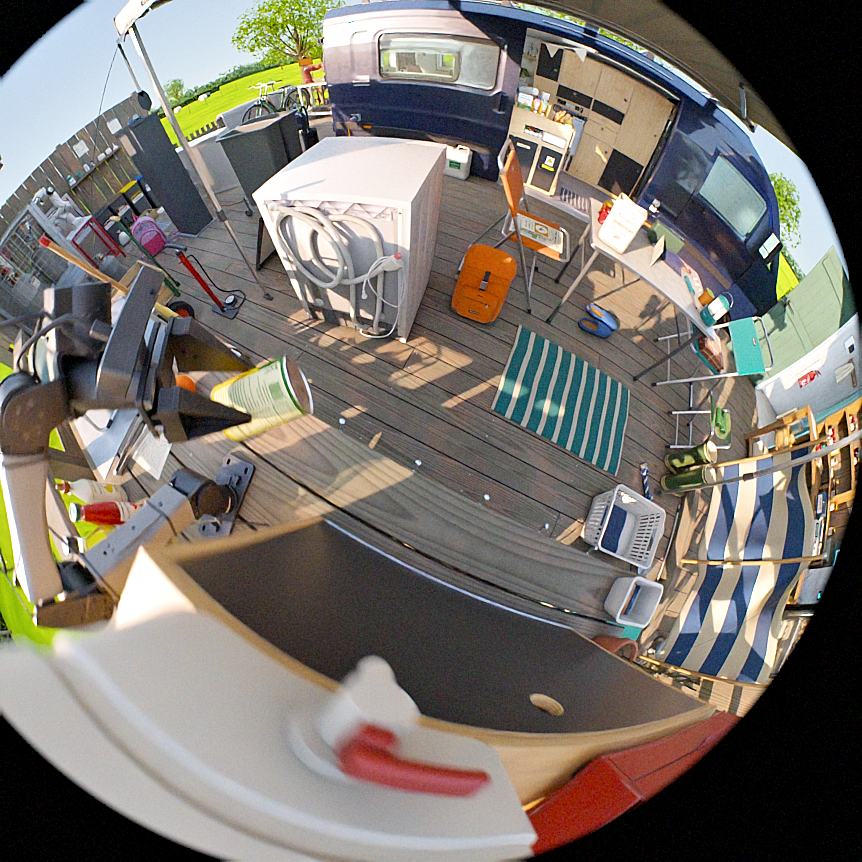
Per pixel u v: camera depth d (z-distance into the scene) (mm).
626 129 1242
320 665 99
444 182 2145
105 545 216
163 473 520
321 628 137
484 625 258
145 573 97
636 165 1548
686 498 965
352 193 735
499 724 72
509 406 1348
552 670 151
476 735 62
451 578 419
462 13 631
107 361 128
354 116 2066
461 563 427
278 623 120
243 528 473
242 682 56
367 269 1056
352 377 1471
